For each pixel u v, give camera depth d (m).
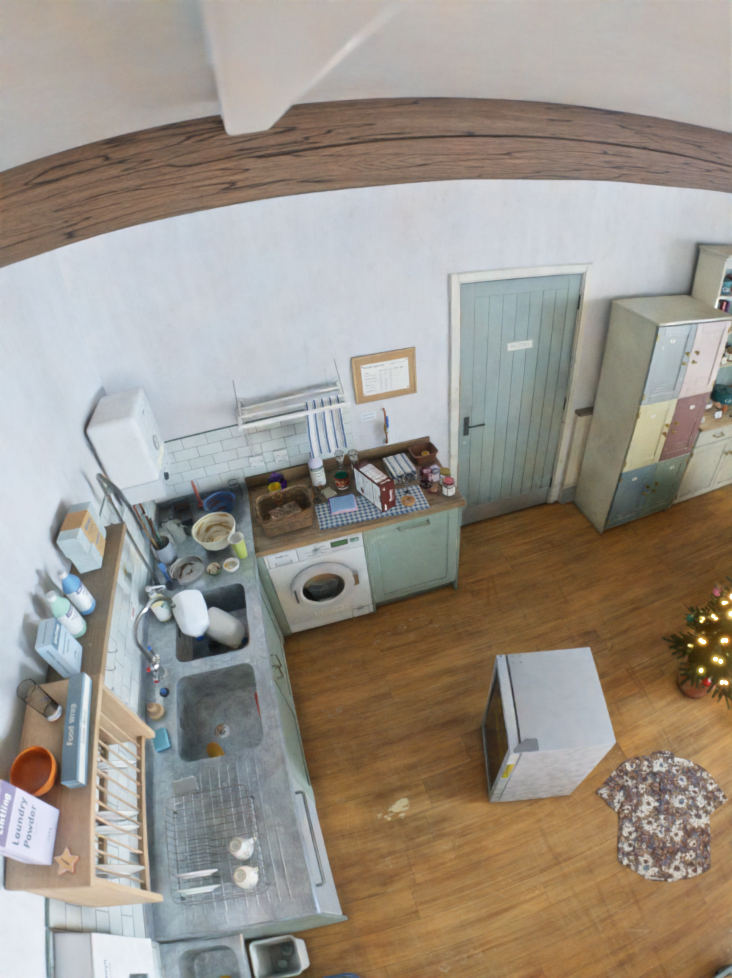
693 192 2.651
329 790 2.374
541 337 3.063
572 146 1.152
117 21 0.227
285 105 0.410
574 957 1.582
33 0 0.153
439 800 2.300
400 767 2.465
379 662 3.024
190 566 2.565
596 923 1.695
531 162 1.157
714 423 3.397
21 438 1.442
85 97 0.421
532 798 2.234
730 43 0.295
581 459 3.851
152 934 1.147
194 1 0.229
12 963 0.589
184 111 0.741
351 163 1.051
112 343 2.269
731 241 2.977
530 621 3.188
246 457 2.948
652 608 3.158
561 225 2.597
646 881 1.811
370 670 2.981
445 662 2.993
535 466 3.799
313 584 3.273
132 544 2.204
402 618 3.291
